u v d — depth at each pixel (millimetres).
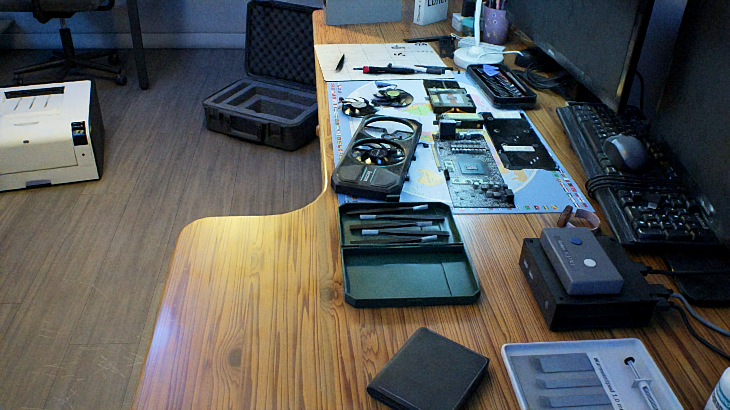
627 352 708
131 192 2317
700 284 801
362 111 1216
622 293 729
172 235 2101
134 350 1658
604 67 1061
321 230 892
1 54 3489
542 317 757
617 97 1029
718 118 815
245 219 908
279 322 732
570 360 691
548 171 1062
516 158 1095
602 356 701
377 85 1351
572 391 654
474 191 994
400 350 680
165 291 769
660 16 1265
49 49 3579
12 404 1489
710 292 788
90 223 2139
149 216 2190
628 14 979
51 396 1516
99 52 3274
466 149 1099
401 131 1155
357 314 749
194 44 3654
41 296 1818
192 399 632
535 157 1101
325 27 1695
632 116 1173
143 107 2950
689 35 914
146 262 1974
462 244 857
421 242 873
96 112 2483
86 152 2301
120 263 1964
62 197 2269
